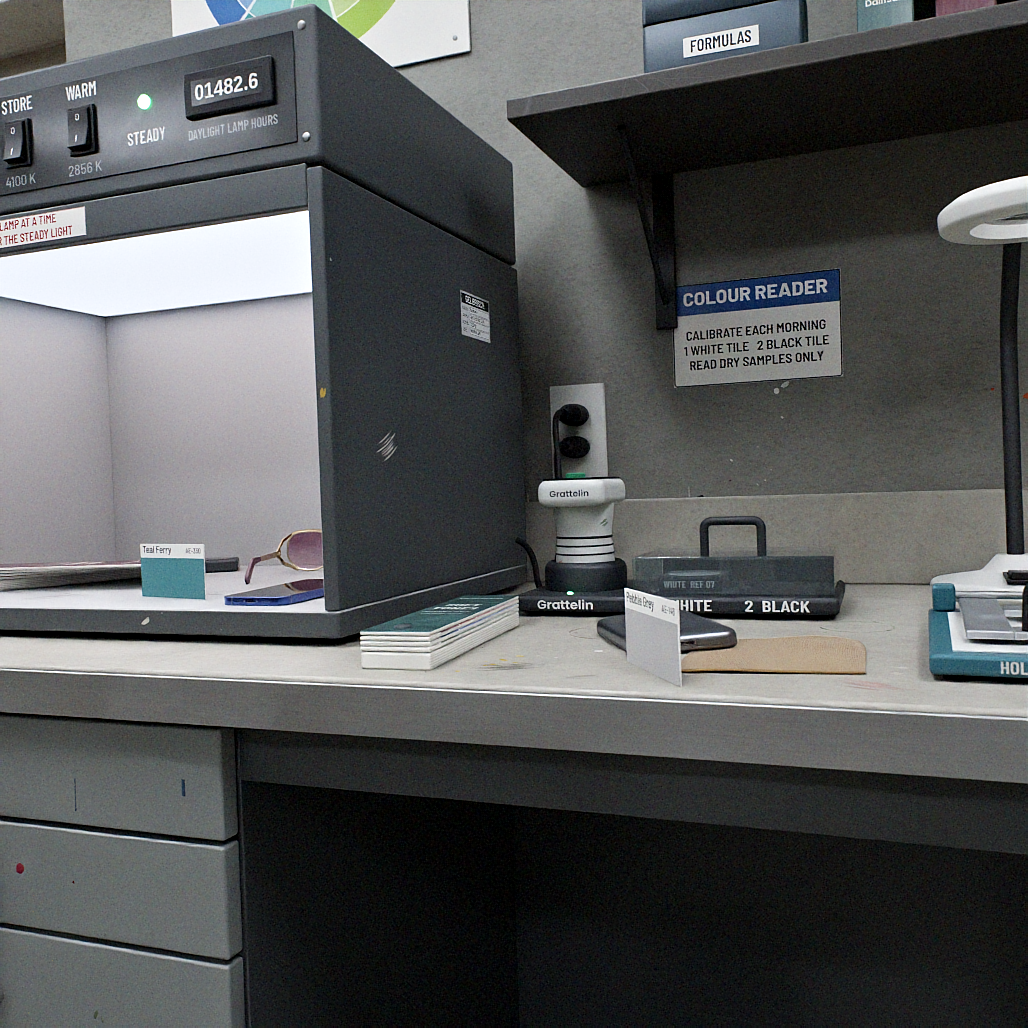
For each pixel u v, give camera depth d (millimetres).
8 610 890
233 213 787
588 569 915
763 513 1108
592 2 1182
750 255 1124
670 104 936
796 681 584
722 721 552
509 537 1103
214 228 918
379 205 841
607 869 1158
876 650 676
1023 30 809
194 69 795
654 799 601
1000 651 568
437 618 721
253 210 780
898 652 666
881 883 1047
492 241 1078
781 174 1109
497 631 794
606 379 1190
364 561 802
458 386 984
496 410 1076
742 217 1126
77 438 1304
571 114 952
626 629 665
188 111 793
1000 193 719
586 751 582
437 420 937
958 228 769
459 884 1055
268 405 1263
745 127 1005
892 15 850
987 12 806
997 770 502
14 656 785
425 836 983
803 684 575
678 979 1131
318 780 689
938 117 999
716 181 1135
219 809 697
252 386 1271
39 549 1243
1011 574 877
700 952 1121
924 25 823
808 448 1108
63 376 1285
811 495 1090
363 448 805
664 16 945
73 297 1212
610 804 611
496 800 640
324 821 814
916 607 880
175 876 713
